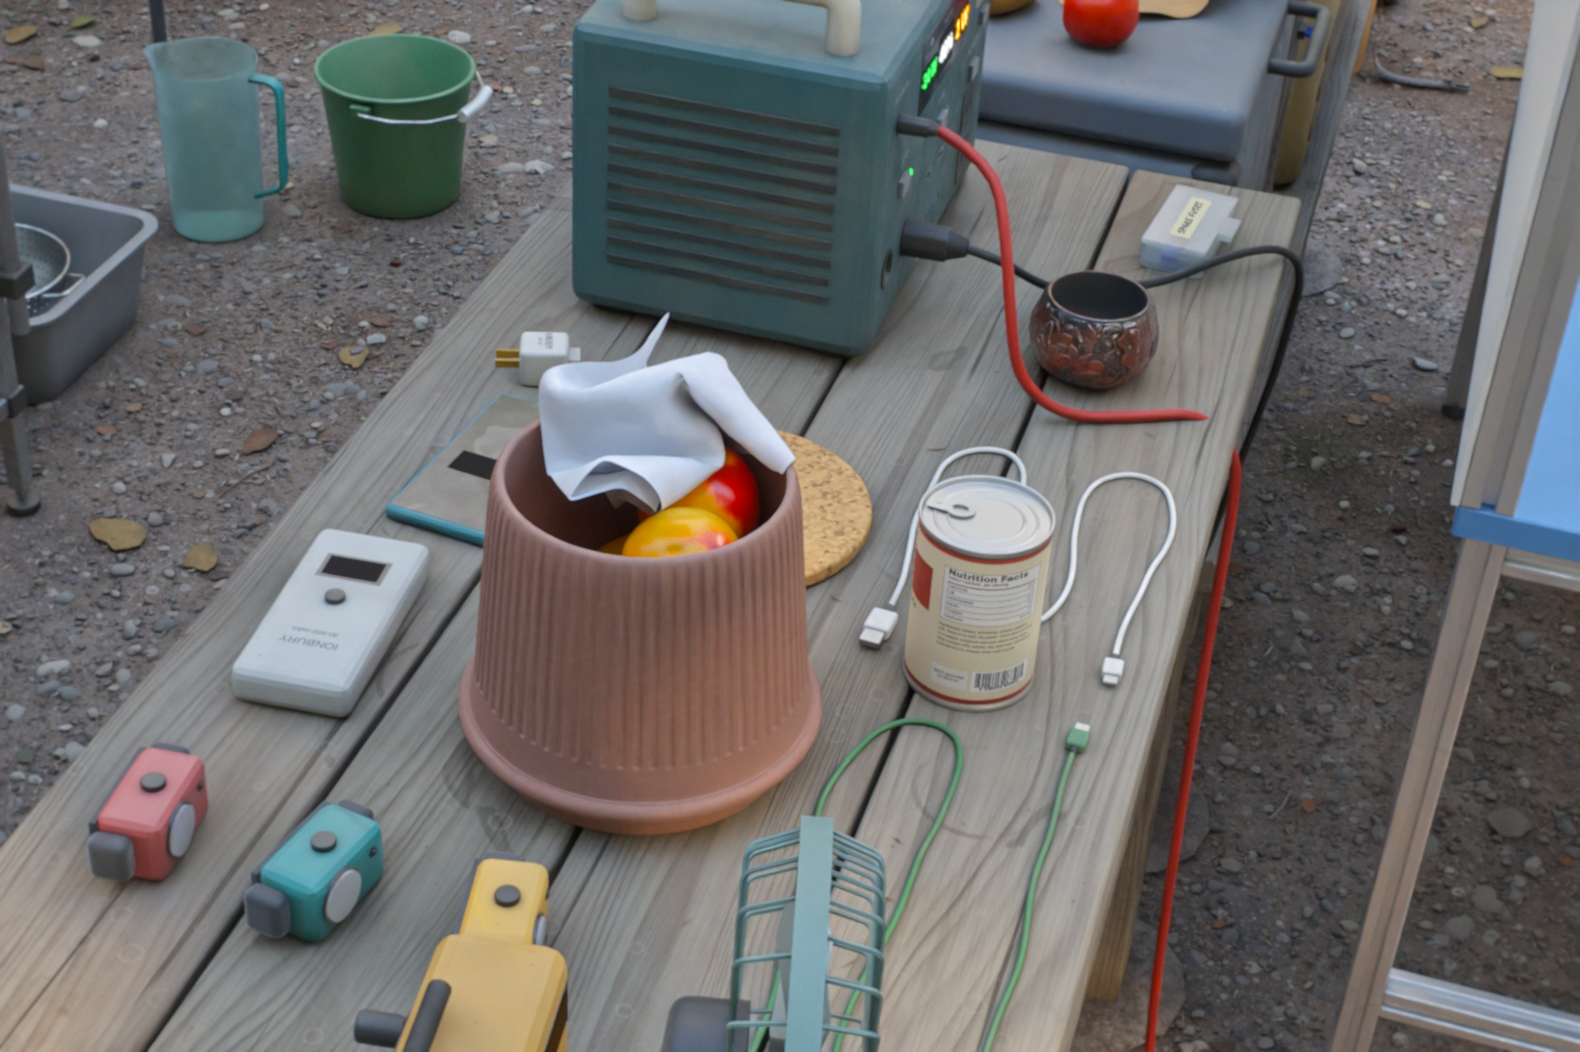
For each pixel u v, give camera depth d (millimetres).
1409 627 2814
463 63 3496
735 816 1297
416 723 1347
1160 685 1410
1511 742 2654
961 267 1807
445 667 1388
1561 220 1622
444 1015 1052
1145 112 2014
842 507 1519
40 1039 1145
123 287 3136
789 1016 826
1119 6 2052
